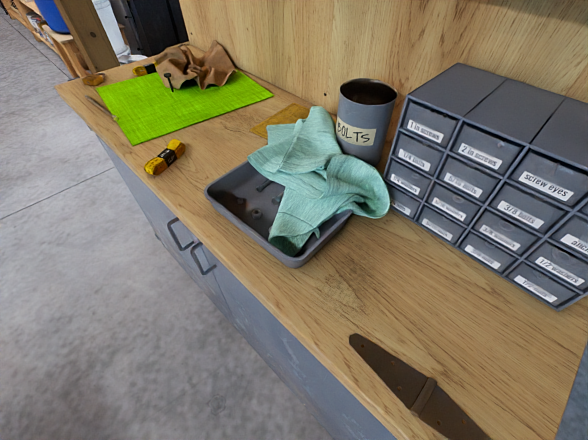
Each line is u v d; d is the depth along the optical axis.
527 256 0.394
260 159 0.533
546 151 0.306
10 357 1.181
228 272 0.620
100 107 0.719
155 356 1.193
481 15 0.412
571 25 0.355
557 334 0.378
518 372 0.349
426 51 0.490
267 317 0.593
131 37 2.687
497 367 0.352
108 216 1.677
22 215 1.674
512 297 0.412
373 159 0.574
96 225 1.633
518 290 0.419
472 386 0.339
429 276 0.433
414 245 0.469
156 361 1.180
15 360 1.174
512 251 0.399
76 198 1.767
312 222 0.459
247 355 1.201
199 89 0.793
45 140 2.146
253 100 0.756
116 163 0.964
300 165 0.505
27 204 1.730
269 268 0.440
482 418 0.318
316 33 0.624
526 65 0.407
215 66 0.869
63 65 2.986
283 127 0.671
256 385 1.129
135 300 1.349
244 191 0.542
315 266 0.443
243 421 1.053
